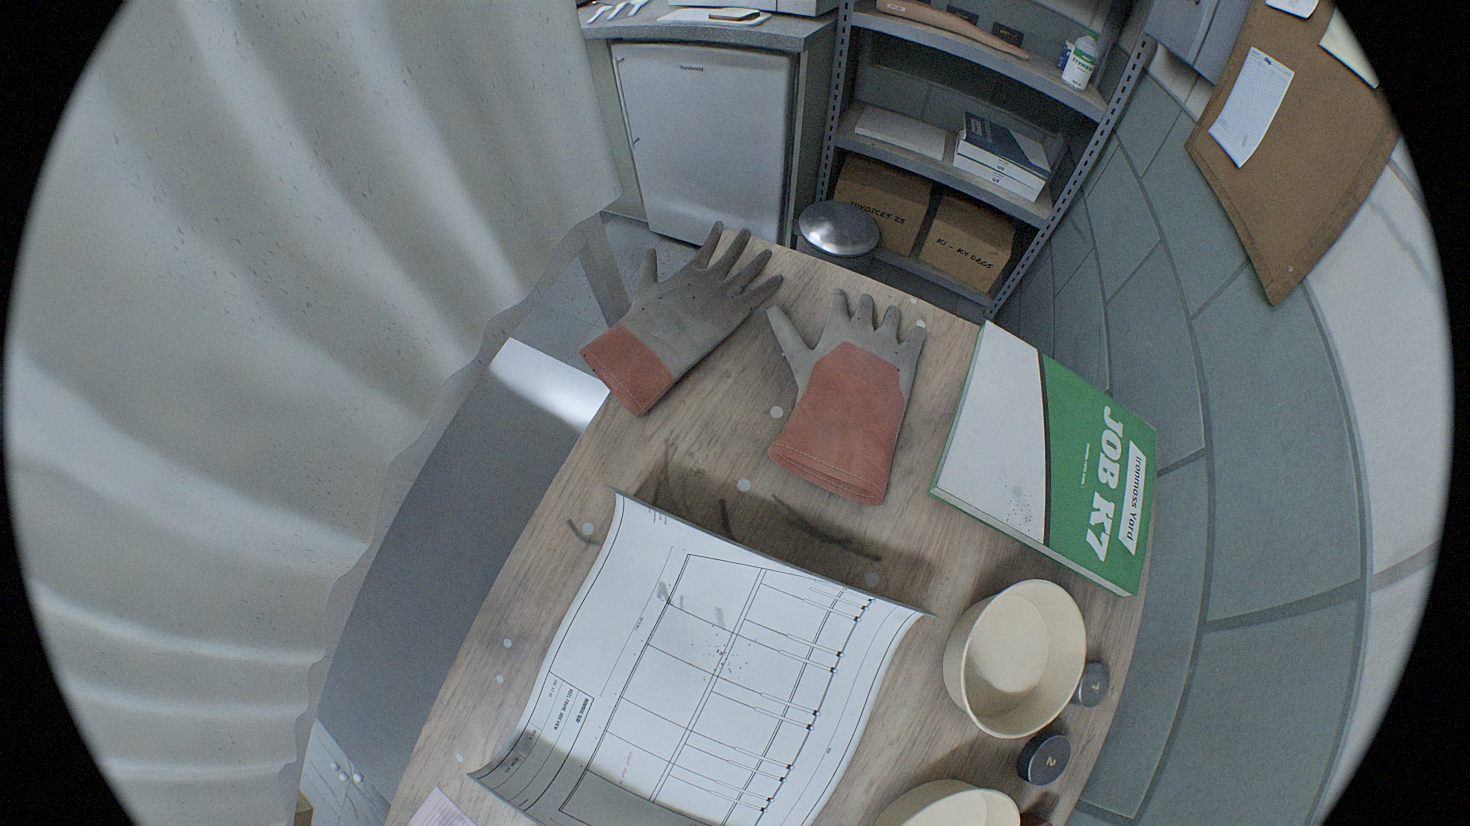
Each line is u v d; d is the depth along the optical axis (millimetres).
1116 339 590
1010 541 371
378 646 792
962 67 982
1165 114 406
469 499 986
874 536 385
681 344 434
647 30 830
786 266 533
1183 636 226
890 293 511
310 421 230
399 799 242
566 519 401
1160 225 466
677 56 899
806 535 389
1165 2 218
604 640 340
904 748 290
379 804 684
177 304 92
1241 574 178
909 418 436
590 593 364
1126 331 558
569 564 381
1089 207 794
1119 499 351
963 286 1407
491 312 393
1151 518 359
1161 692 214
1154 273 483
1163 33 268
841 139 1159
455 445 1054
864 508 397
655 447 432
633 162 1368
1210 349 318
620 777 287
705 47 853
